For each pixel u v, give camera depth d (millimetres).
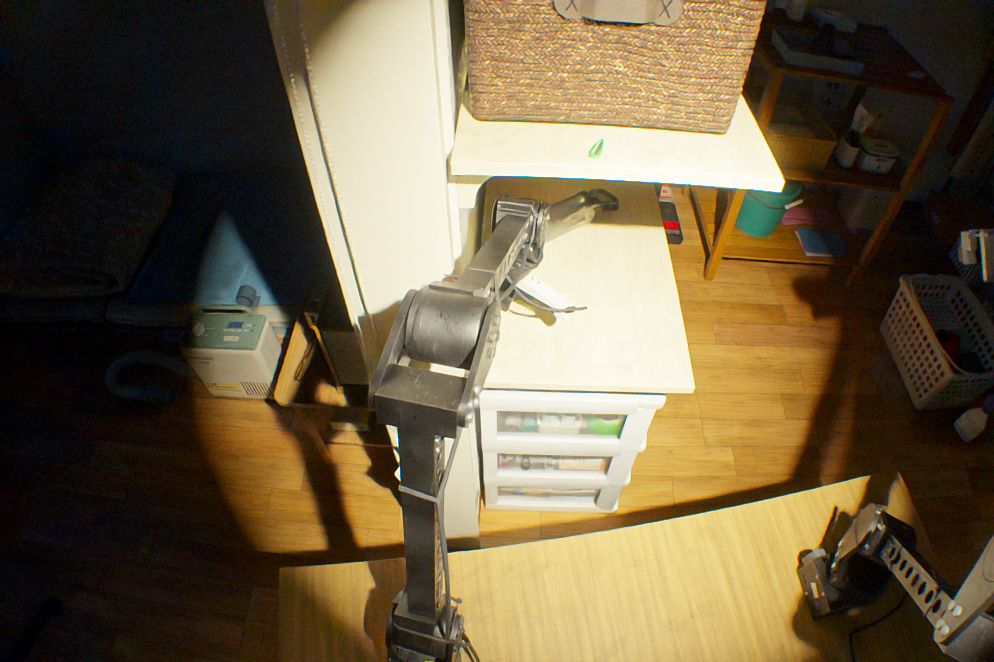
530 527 1674
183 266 2210
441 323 503
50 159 2558
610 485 1530
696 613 815
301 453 1830
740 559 862
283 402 1438
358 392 1431
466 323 501
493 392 1215
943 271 2292
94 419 1906
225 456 1822
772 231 2189
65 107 2329
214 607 1520
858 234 2433
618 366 1065
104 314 2113
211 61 2190
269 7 464
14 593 1493
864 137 1829
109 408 1935
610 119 718
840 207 2470
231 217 2382
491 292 623
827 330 2093
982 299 1935
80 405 1943
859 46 1676
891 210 1874
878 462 1745
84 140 2493
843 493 918
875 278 2262
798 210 2285
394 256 717
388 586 855
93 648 1416
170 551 1618
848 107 2126
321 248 2242
